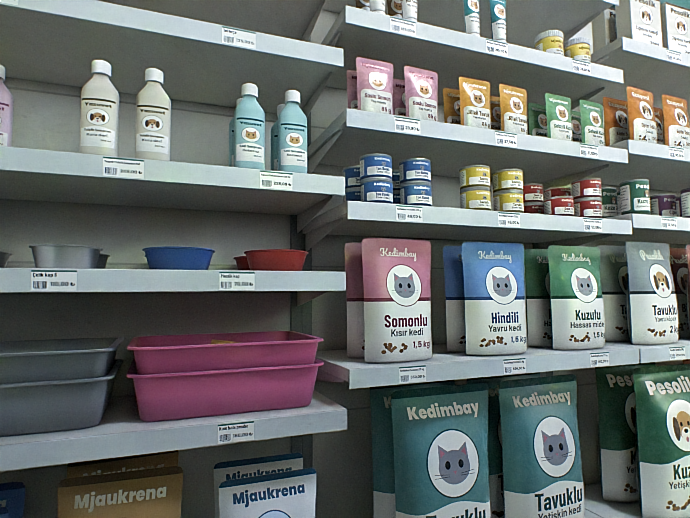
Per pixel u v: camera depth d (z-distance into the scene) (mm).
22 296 1051
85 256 857
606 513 1385
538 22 1440
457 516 1054
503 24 1208
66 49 948
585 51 1308
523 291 1184
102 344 1063
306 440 1254
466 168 1158
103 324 1105
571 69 1251
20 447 745
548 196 1404
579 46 1309
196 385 883
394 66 1236
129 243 1139
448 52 1168
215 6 1135
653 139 1389
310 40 1345
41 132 1088
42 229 1074
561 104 1273
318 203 1115
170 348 859
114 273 813
